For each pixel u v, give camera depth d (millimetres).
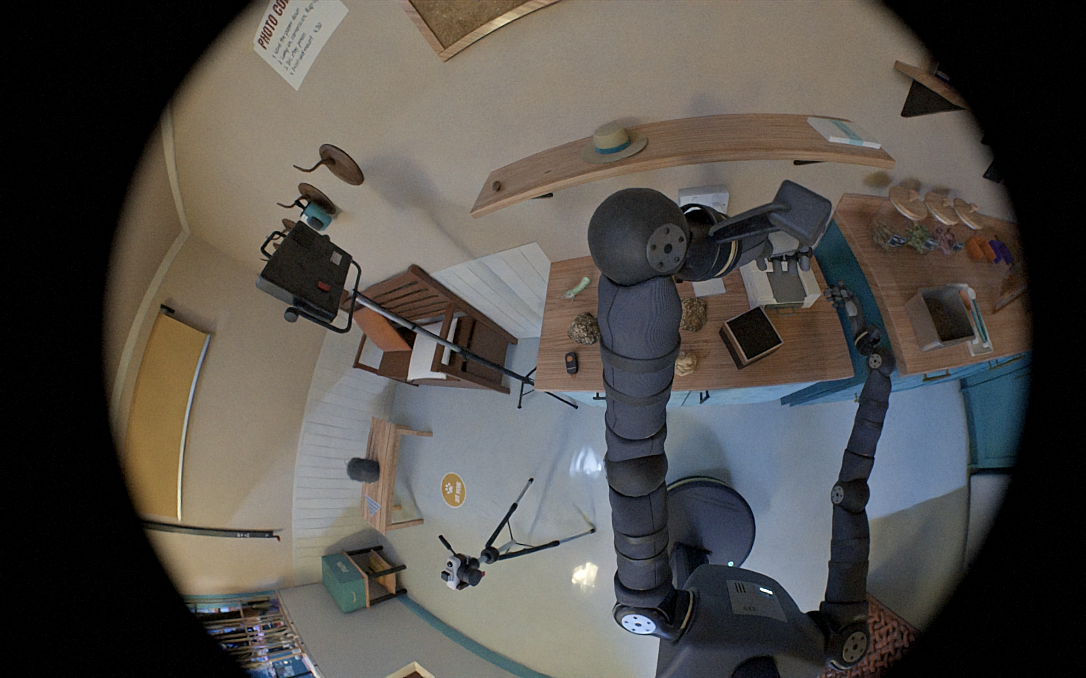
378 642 680
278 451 1077
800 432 955
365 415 1905
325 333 1608
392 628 869
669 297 156
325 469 1416
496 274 1106
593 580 1038
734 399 951
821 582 545
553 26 252
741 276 681
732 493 816
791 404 942
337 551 1237
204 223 467
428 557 1415
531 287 1195
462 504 1514
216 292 720
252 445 890
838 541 232
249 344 978
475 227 827
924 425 544
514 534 1308
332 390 1627
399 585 1370
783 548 746
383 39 216
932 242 235
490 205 510
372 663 487
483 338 1523
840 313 567
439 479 1665
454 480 1614
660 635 228
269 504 872
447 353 1359
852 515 243
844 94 196
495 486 1488
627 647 766
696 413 1235
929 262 278
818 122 256
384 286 1158
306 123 332
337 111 339
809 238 73
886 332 358
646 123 442
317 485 1305
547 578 1119
